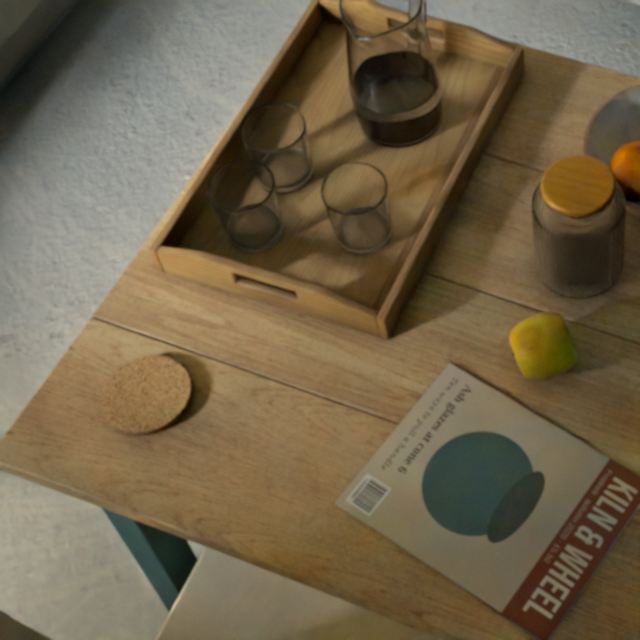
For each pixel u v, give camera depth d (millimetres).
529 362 1573
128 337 1676
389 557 1502
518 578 1479
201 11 3036
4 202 2743
